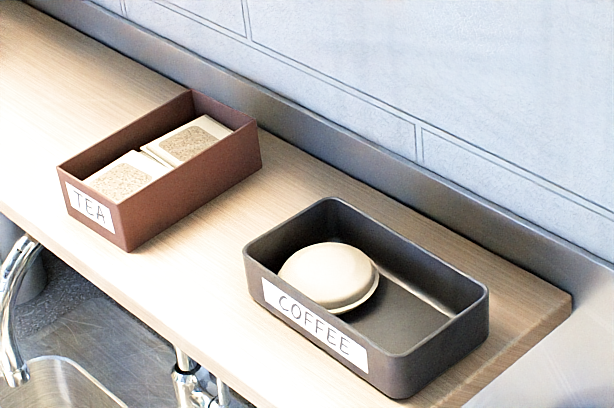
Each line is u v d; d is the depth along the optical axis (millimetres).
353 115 1014
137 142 1063
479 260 940
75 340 1519
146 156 1050
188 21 1139
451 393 833
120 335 1519
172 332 917
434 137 948
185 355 1322
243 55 1096
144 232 991
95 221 1002
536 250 909
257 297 916
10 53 1276
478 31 853
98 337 1519
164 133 1082
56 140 1132
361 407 830
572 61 799
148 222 990
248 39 1077
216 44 1121
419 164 979
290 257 929
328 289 891
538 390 992
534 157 872
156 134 1075
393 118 975
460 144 928
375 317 896
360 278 900
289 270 913
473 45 864
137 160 1033
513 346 866
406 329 883
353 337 829
